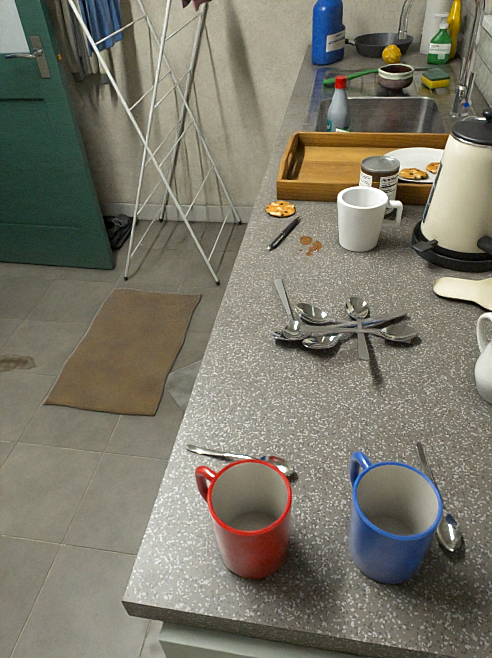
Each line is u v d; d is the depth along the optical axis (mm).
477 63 1700
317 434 641
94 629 1324
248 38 2325
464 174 815
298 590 499
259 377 723
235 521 552
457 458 602
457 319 794
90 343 2185
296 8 2216
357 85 1792
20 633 1328
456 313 805
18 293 2525
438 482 580
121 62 2489
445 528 535
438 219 881
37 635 1321
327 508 563
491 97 1510
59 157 2282
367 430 641
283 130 1480
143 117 2649
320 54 1981
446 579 498
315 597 493
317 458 614
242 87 2467
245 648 497
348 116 1569
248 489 533
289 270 925
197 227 2931
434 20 1962
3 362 2139
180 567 523
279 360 747
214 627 505
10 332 2292
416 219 1039
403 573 479
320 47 1966
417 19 2166
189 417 675
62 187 2381
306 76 1905
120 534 1521
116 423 1851
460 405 663
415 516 515
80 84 2594
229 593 500
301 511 562
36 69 2030
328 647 487
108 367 2070
